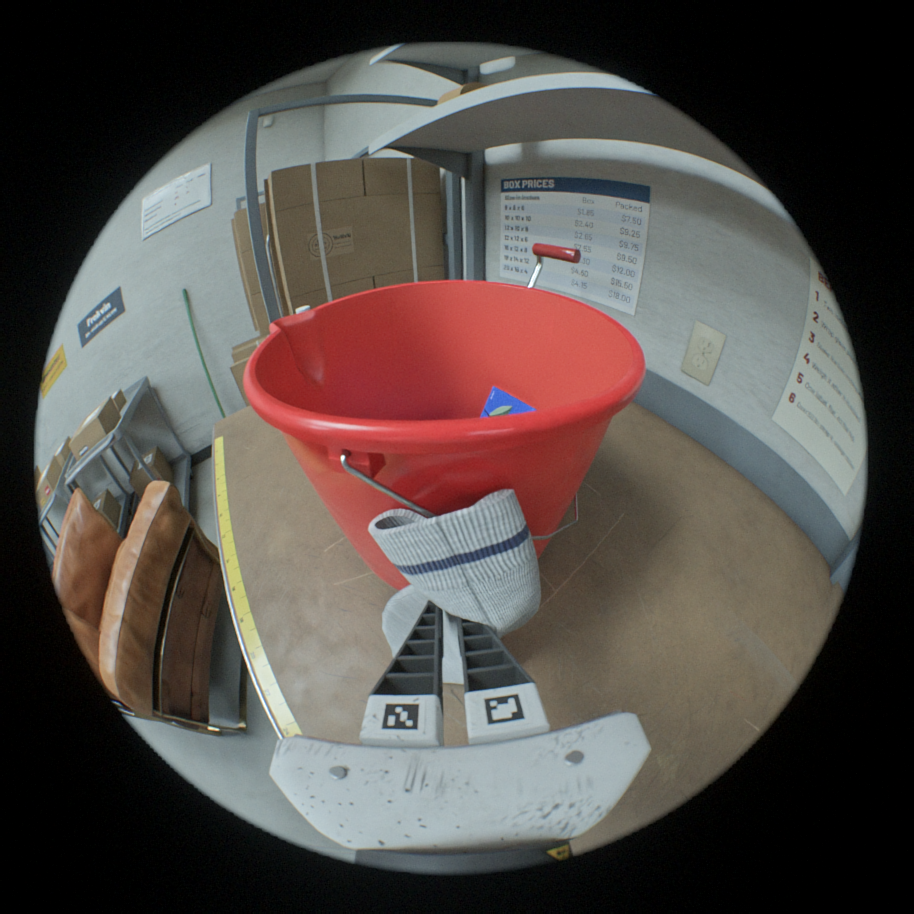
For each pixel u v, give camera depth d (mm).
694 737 143
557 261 604
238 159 821
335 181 522
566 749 57
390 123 670
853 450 141
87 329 685
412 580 147
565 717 211
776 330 267
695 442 507
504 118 280
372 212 640
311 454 149
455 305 335
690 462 465
